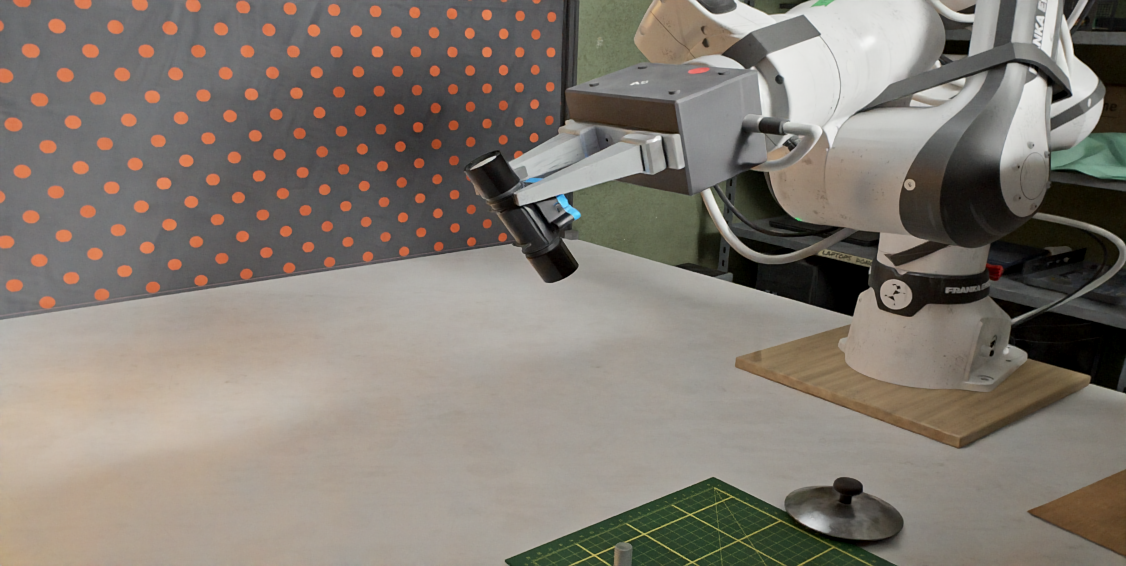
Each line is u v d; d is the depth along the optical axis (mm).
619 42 2477
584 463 837
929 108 584
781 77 537
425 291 1355
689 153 496
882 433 916
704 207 2884
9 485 771
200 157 1274
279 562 673
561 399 978
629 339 1171
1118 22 2108
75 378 1000
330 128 1379
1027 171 548
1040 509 774
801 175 630
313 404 949
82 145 1178
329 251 1441
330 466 819
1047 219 966
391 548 694
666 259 2853
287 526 721
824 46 553
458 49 1473
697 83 504
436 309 1272
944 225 561
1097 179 1926
